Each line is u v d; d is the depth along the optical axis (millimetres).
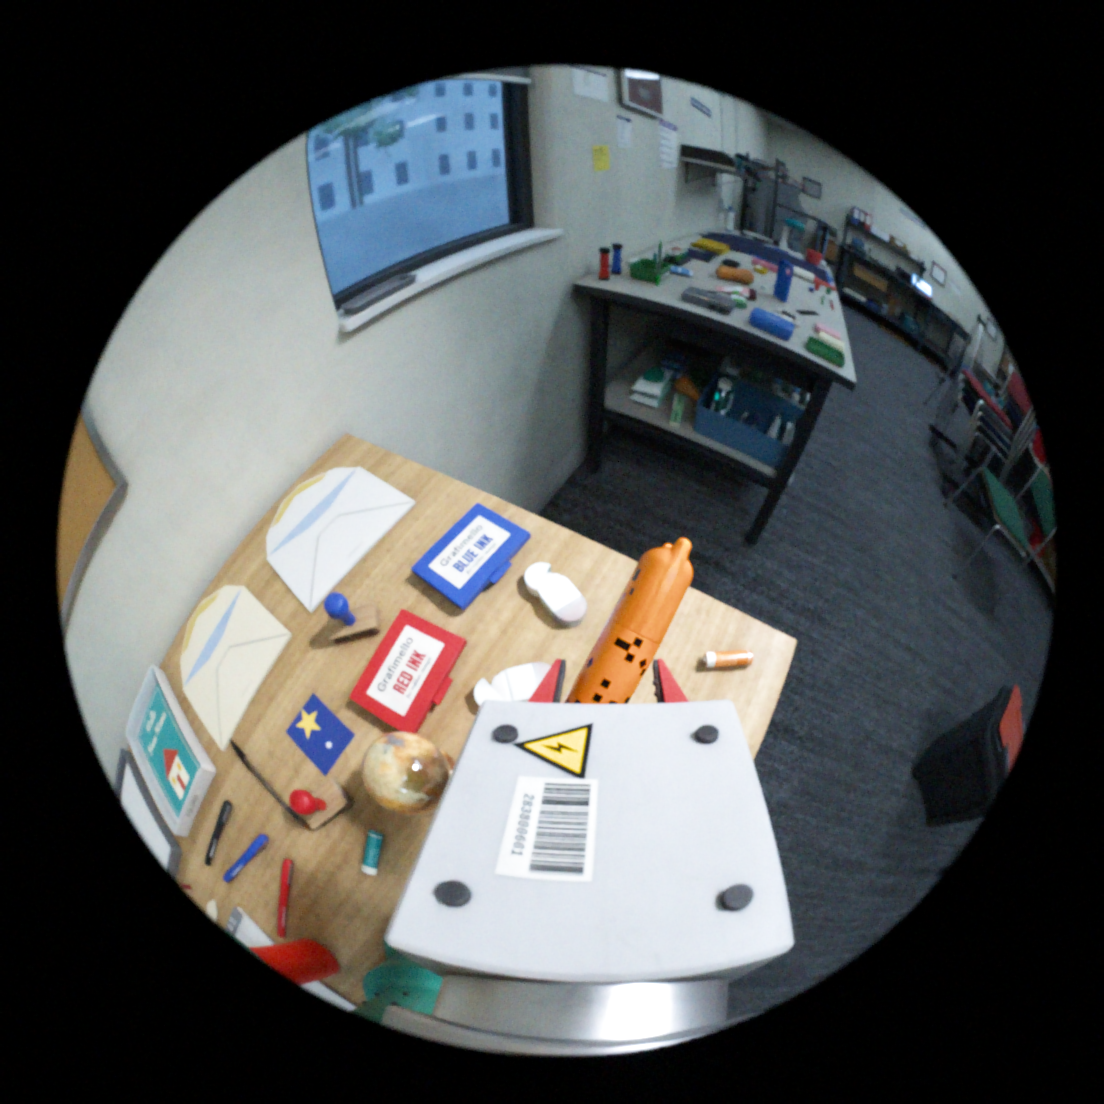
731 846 59
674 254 1086
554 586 416
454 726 356
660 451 1623
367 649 397
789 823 853
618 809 73
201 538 416
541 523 477
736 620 406
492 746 94
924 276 2198
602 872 58
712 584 1293
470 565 430
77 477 154
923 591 1228
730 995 492
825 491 1516
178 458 333
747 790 72
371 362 576
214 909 164
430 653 378
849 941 489
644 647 158
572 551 456
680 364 1427
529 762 88
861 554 1338
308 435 537
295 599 429
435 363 710
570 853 63
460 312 687
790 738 1001
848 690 1057
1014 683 860
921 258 1989
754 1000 438
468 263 599
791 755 972
